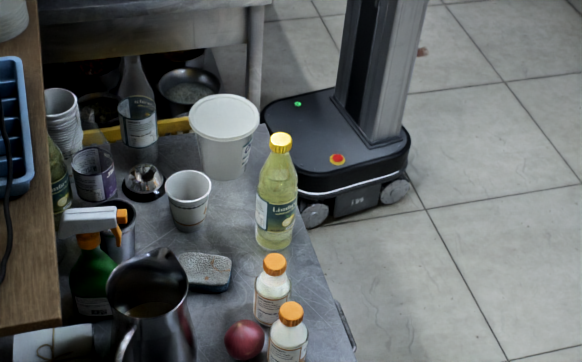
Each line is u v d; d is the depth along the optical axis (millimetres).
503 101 2955
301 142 2342
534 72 3108
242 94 2890
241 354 1112
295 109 2456
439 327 2174
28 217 926
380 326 2164
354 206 2407
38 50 1172
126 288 1042
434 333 2158
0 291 845
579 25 3388
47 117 1257
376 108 2242
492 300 2255
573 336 2179
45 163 995
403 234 2423
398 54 2115
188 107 2406
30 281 857
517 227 2475
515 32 3316
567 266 2368
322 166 2270
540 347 2145
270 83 2950
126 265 1017
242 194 1393
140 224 1326
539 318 2218
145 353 1004
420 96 2947
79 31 1804
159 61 2591
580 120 2898
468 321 2195
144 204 1361
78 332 1123
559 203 2567
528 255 2391
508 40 3267
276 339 1066
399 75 2177
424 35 3256
